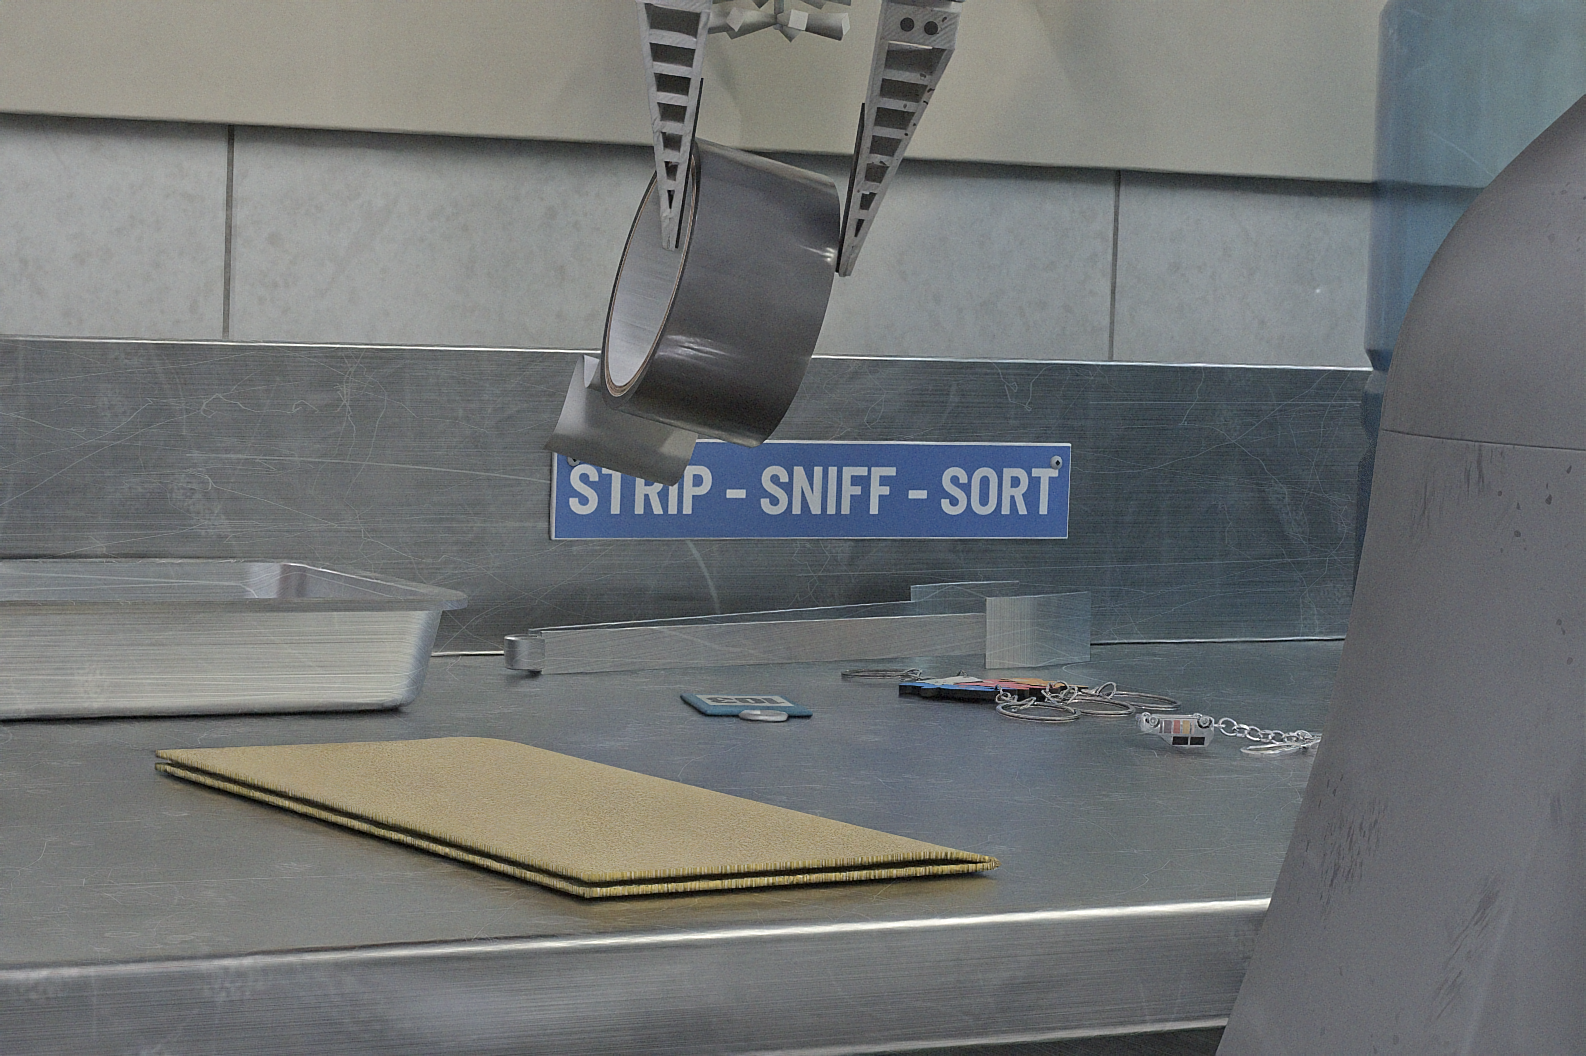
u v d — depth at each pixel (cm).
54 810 110.3
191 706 132.5
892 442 164.6
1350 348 177.8
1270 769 129.5
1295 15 173.5
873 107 126.3
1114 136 169.4
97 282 149.2
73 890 96.9
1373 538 71.9
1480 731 67.2
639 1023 94.4
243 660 132.9
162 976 88.5
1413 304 71.9
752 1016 95.9
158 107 148.6
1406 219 178.8
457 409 155.2
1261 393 173.8
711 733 133.8
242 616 132.5
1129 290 171.8
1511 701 66.8
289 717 133.9
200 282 151.2
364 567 153.8
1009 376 167.5
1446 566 68.6
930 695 147.1
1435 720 68.2
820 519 163.2
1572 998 65.8
